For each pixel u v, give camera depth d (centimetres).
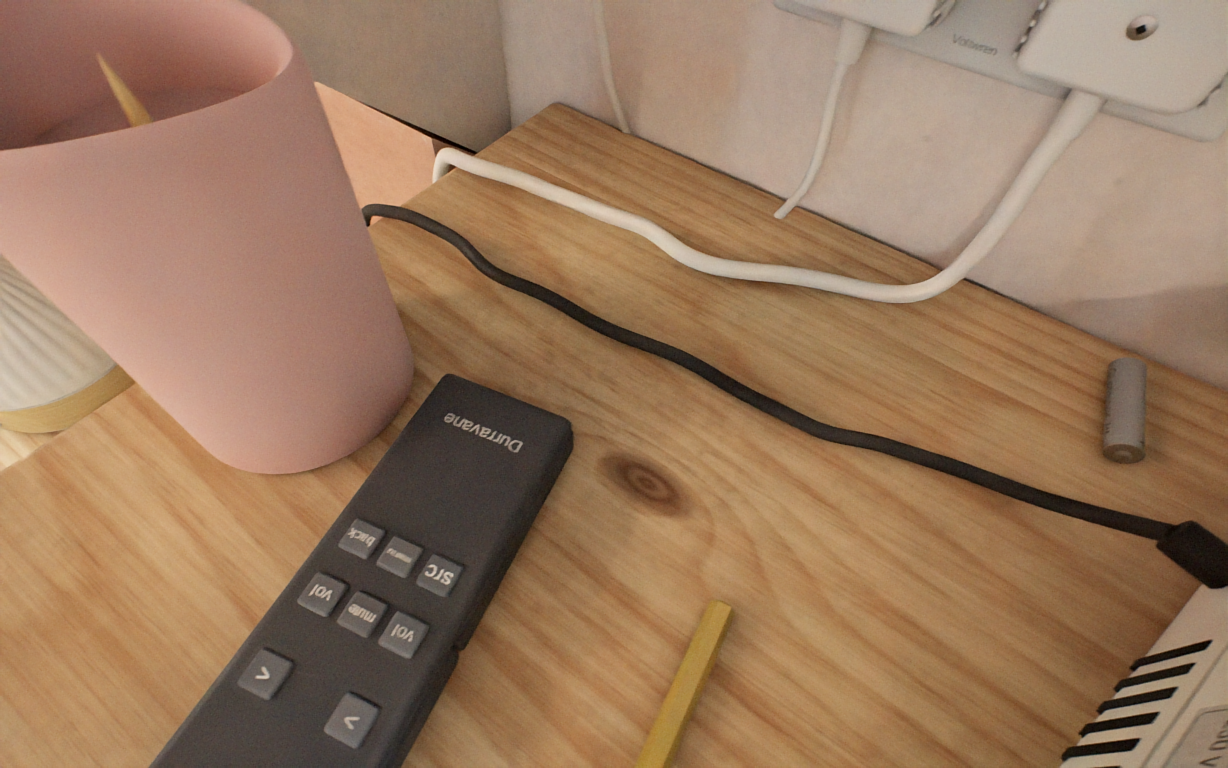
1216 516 20.6
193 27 15.3
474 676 16.8
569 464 20.8
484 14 32.1
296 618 15.6
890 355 24.2
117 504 19.3
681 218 28.5
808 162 28.1
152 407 21.4
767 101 27.3
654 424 21.8
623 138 32.1
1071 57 17.6
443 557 16.6
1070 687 17.3
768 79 26.6
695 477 20.7
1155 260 22.7
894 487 20.7
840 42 21.5
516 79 35.3
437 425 19.1
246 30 15.0
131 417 21.1
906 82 23.5
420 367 22.9
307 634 15.4
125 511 19.2
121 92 13.2
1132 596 18.9
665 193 29.6
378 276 18.6
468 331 24.0
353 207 16.6
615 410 22.1
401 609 15.8
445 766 15.5
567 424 19.4
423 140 33.8
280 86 12.9
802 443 21.6
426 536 17.0
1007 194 21.8
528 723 16.2
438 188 29.1
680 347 24.0
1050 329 25.3
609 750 15.9
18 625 17.2
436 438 18.9
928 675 17.3
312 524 19.2
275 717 14.3
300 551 18.6
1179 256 22.2
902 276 26.8
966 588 18.8
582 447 21.2
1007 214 22.0
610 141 31.9
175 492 19.6
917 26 19.3
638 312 25.0
